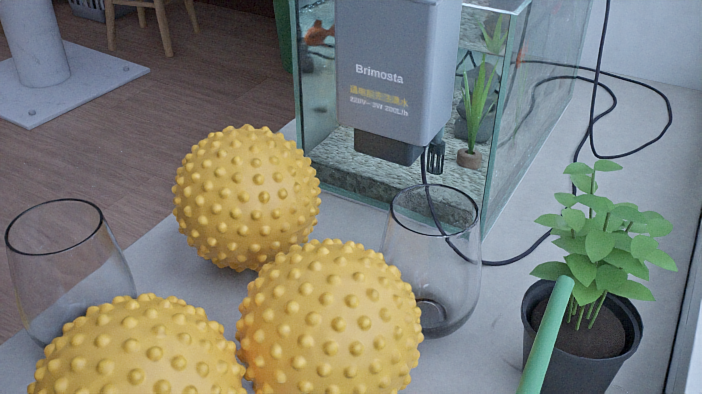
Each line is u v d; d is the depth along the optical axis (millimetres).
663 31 933
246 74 2012
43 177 1554
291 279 439
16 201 1476
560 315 370
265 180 551
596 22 972
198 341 405
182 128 1743
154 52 2144
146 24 2316
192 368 390
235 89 1930
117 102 1861
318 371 415
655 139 825
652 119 874
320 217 698
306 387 419
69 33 2272
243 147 562
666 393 513
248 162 553
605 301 507
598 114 885
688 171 773
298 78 670
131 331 390
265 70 2036
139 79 1981
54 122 1767
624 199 727
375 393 435
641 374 531
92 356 379
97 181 1541
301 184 574
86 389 369
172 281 618
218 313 584
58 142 1683
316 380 419
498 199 696
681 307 611
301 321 421
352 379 421
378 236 673
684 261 643
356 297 426
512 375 530
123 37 2245
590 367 454
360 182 707
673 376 505
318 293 428
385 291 443
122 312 406
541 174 767
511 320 579
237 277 622
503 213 705
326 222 691
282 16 1905
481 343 557
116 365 374
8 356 544
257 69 2042
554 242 438
